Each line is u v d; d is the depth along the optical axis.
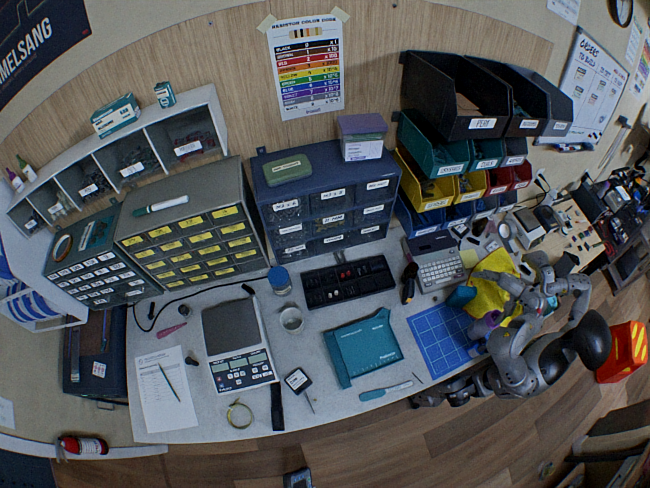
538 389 0.447
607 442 0.591
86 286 0.510
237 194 0.481
